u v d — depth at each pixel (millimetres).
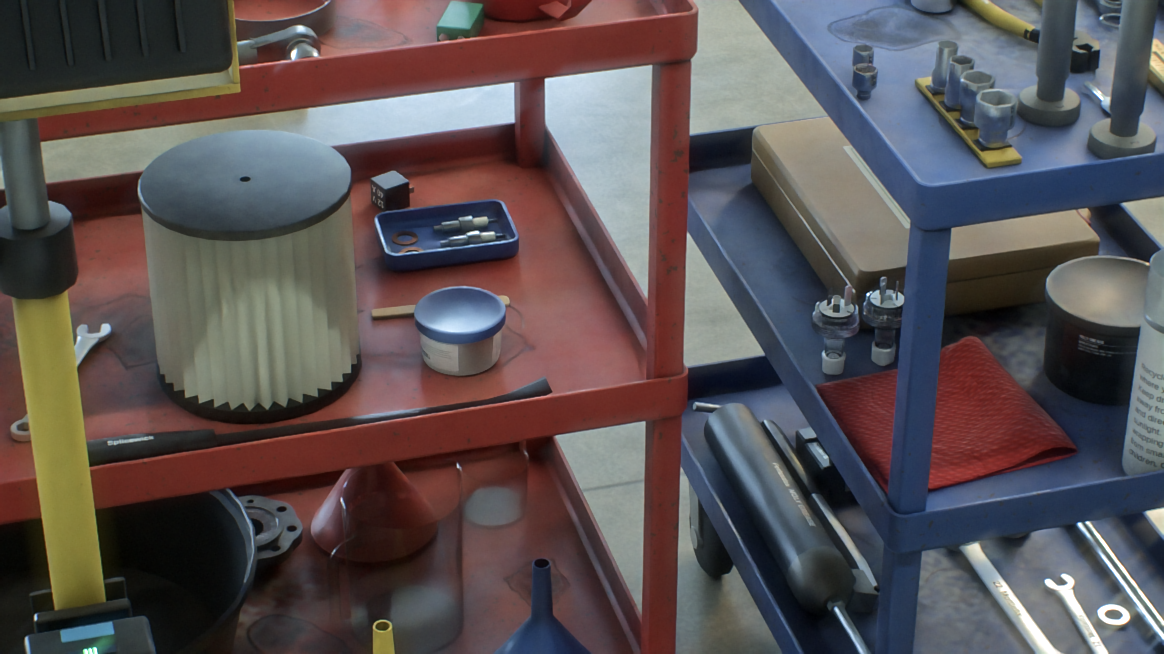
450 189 2373
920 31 2158
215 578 2365
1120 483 2067
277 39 1850
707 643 2659
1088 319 2175
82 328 2155
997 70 2096
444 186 2378
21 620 2366
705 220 2416
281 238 1974
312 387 2054
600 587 2417
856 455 2091
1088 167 1890
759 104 3689
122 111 1787
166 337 2051
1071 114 2012
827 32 2155
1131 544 2510
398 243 2278
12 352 2135
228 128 3620
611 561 2396
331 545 2448
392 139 2383
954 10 2193
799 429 2676
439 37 1894
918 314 1924
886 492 2103
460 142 2404
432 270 2250
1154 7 1910
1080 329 2185
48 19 1358
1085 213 2447
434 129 3620
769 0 2130
